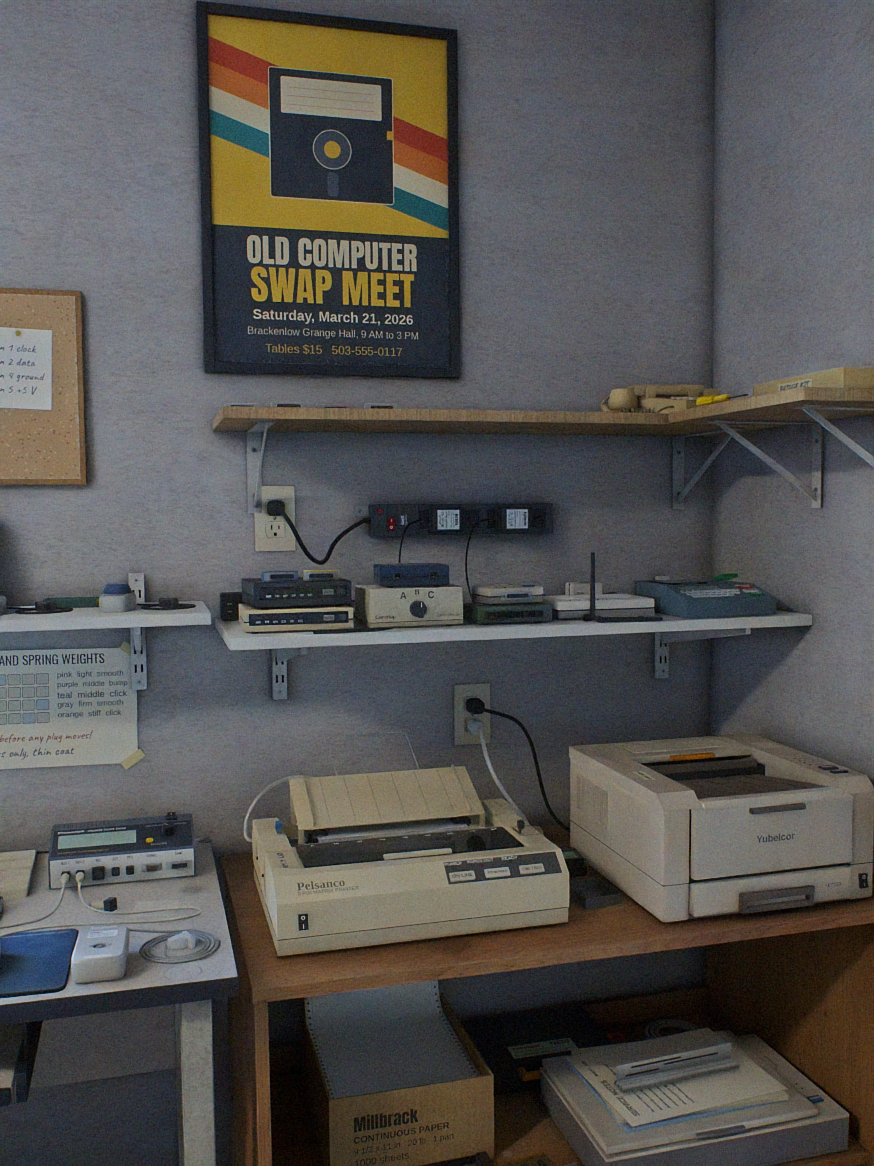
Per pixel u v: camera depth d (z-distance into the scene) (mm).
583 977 2103
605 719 2079
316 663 1920
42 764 1802
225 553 1865
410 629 1634
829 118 1716
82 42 1748
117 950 1289
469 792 1756
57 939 1395
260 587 1585
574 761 1838
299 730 1920
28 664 1786
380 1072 1690
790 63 1813
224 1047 1922
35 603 1669
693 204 2057
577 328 2011
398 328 1912
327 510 1908
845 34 1670
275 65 1825
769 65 1873
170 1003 1271
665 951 2148
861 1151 1651
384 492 1933
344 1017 1853
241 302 1836
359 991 1881
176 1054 1793
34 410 1752
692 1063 1721
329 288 1874
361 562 1930
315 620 1604
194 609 1674
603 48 1988
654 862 1552
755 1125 1604
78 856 1601
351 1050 1760
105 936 1331
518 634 1657
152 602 1814
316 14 1830
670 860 1529
